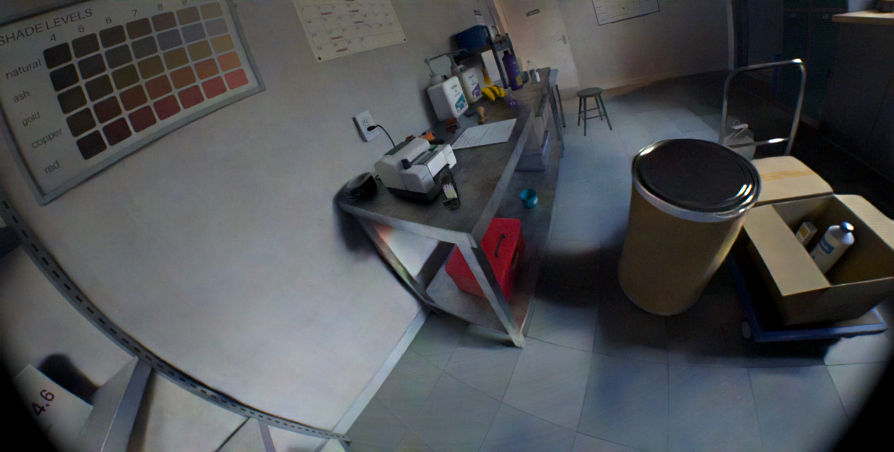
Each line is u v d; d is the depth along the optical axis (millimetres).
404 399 582
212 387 228
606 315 631
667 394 263
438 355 758
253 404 286
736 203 270
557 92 2259
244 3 482
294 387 408
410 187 503
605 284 756
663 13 1937
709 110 1292
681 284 409
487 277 447
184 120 346
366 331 702
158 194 284
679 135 1295
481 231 380
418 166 487
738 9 1162
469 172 555
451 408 516
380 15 986
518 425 395
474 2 2025
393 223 511
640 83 2558
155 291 220
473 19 1927
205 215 378
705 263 342
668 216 407
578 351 560
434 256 1117
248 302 411
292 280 540
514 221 948
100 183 166
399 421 491
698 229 334
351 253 739
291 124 626
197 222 357
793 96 562
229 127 463
